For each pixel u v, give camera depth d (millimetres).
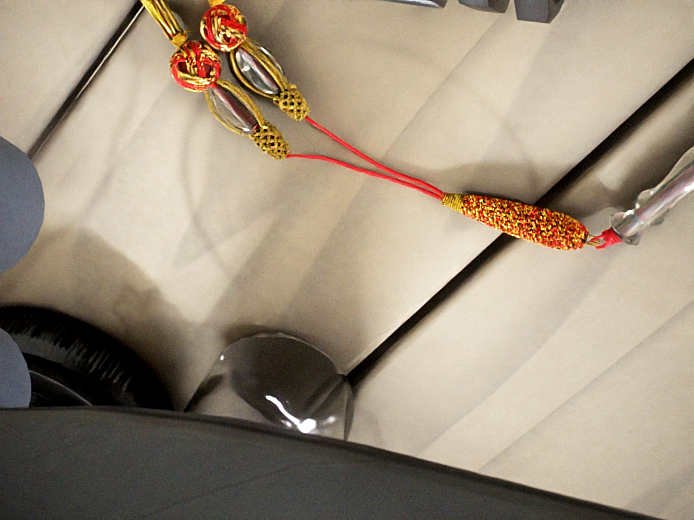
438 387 369
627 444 362
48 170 368
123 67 344
